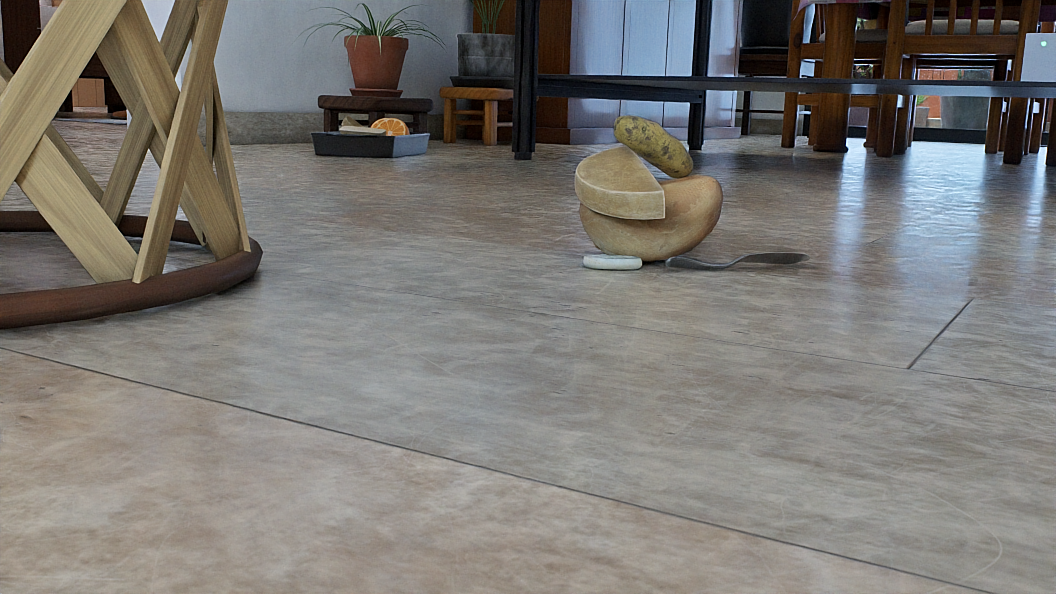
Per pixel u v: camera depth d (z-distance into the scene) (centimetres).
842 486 43.2
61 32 67.0
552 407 53.0
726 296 86.1
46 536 35.9
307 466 43.4
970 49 360.1
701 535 37.7
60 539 35.7
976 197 201.3
